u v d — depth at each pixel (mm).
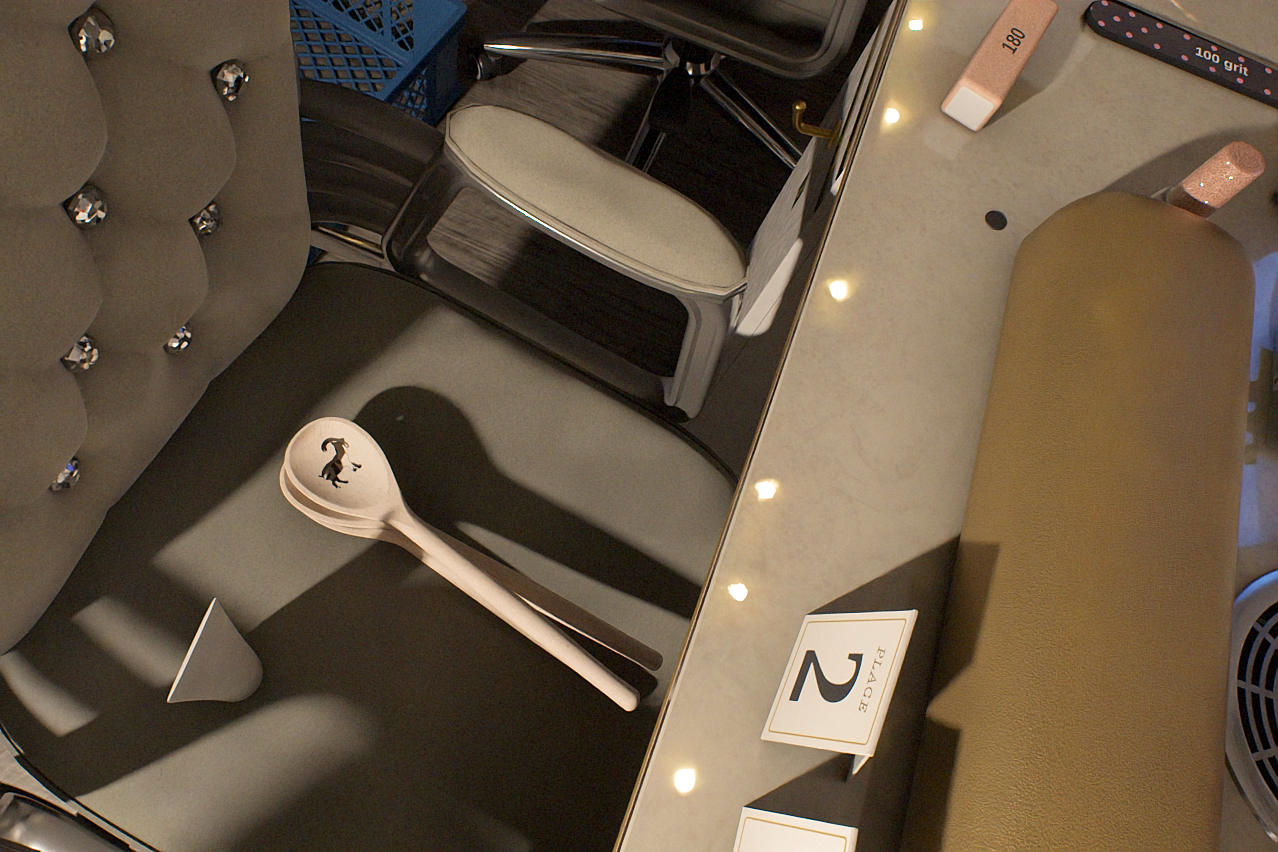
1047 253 448
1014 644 355
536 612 608
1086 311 413
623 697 587
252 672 592
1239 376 410
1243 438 404
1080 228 438
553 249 1358
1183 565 368
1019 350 434
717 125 1496
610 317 1332
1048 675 345
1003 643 358
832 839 317
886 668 338
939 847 338
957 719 360
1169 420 391
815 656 377
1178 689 347
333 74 1399
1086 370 400
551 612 633
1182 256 425
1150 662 349
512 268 1335
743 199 1450
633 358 1314
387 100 1227
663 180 1437
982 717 349
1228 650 366
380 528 642
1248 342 421
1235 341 415
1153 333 406
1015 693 346
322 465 653
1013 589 367
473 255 1332
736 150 1483
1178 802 331
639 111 1479
